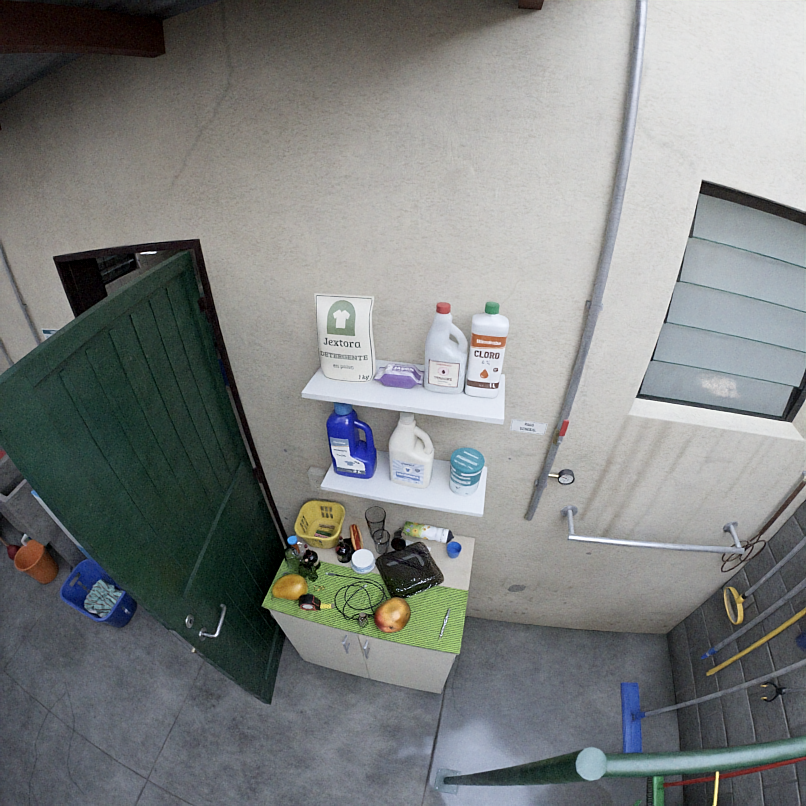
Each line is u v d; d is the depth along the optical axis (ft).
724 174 2.173
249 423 5.090
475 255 3.145
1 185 3.520
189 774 4.491
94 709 5.043
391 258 3.328
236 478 5.060
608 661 6.129
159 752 4.701
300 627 4.895
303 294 3.734
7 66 1.916
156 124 2.870
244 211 3.313
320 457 5.158
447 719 5.561
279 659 6.339
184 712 5.369
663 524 4.523
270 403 4.761
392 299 3.569
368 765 4.932
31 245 4.065
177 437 3.725
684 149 2.175
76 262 4.416
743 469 3.699
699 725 4.352
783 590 3.686
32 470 1.875
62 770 3.950
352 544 5.291
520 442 4.239
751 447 3.502
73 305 4.557
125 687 5.533
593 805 4.083
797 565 3.565
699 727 4.328
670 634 6.238
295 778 4.687
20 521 5.868
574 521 4.839
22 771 3.658
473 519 5.237
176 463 3.700
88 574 6.930
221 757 4.825
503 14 1.943
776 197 2.106
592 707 5.466
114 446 2.763
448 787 4.603
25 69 2.233
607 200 2.594
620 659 6.122
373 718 5.596
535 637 6.710
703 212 2.690
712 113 1.940
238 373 4.581
